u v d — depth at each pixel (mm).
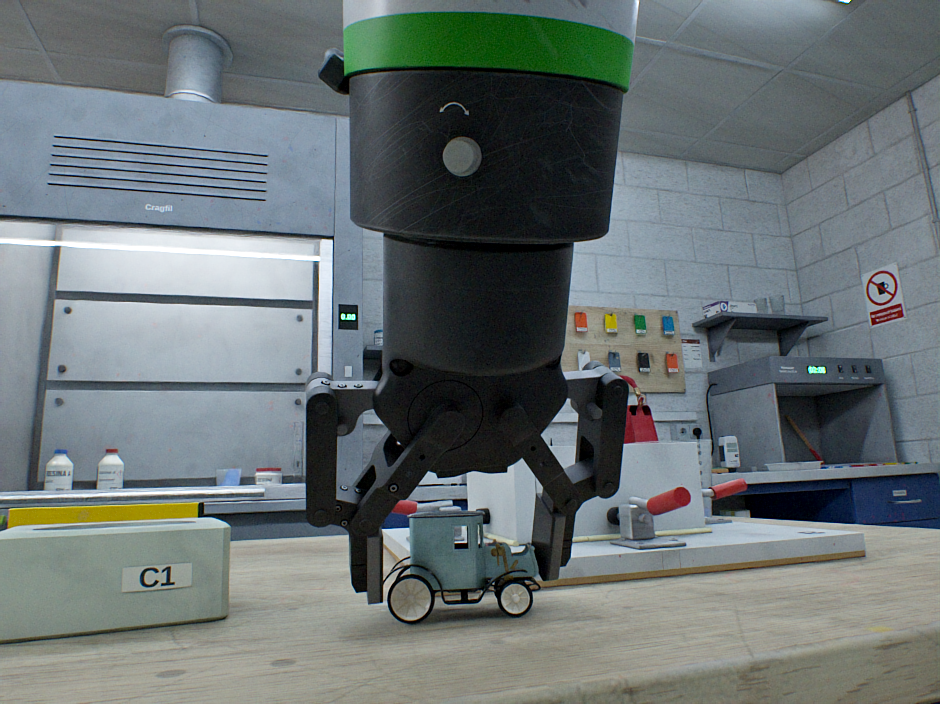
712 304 3051
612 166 216
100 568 275
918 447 2735
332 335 1890
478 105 183
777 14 2299
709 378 3019
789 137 3188
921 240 2743
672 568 376
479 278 211
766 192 3511
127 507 609
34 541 265
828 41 2454
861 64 2602
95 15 2169
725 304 3017
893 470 2439
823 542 404
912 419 2768
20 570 261
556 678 195
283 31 2307
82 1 2100
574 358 2914
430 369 228
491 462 264
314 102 2758
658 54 2511
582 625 263
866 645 223
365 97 200
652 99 2828
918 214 2758
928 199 2712
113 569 278
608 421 272
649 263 3175
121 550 281
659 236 3229
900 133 2846
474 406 254
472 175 189
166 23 2231
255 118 1934
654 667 202
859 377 2768
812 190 3356
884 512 2426
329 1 2170
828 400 3101
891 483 2467
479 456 262
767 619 257
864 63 2595
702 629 246
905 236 2819
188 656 233
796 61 2571
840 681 216
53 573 266
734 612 273
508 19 174
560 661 213
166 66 2461
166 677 207
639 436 2153
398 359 241
